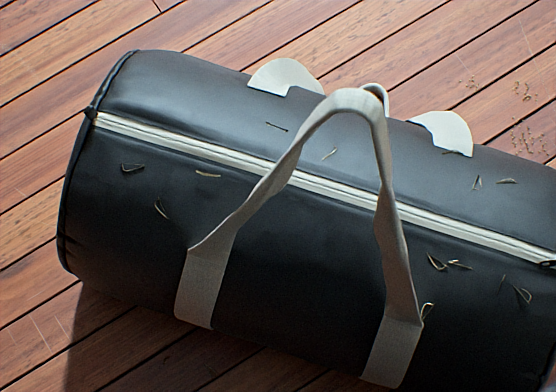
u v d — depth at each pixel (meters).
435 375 1.003
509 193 0.988
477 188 0.988
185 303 1.030
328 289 0.979
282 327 1.016
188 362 1.170
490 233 0.965
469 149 1.025
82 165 0.993
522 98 1.272
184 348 1.174
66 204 1.006
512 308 0.958
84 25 1.290
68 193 1.001
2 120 1.251
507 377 0.983
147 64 1.040
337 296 0.980
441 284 0.962
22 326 1.178
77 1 1.300
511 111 1.267
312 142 0.994
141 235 0.995
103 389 1.159
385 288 0.971
